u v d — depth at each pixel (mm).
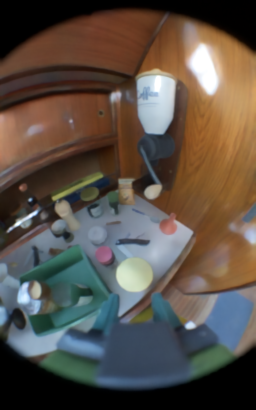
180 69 107
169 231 337
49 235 326
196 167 240
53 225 279
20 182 358
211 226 273
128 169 474
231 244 225
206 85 101
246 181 146
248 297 372
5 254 197
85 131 309
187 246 265
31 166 210
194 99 144
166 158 286
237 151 138
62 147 255
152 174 218
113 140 373
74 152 293
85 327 114
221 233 249
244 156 129
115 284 221
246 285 169
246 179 144
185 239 322
